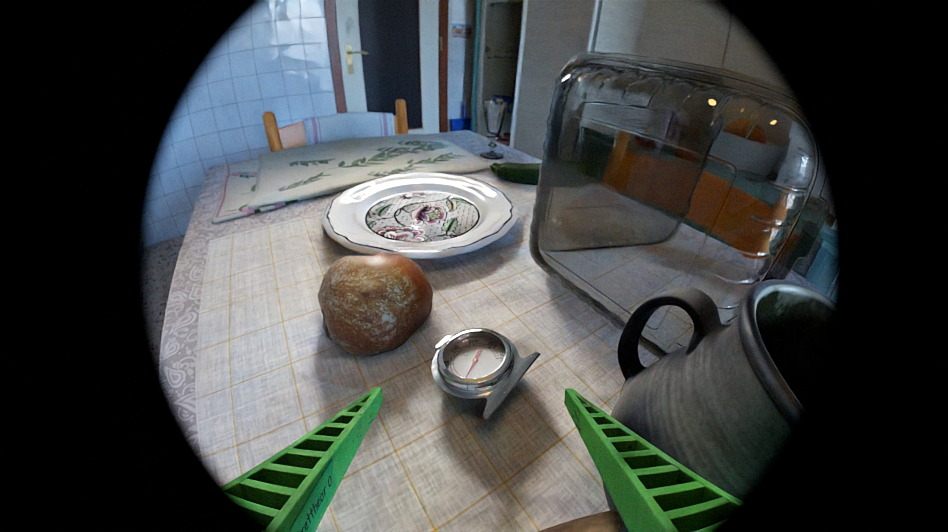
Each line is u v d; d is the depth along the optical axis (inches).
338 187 19.57
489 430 8.02
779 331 5.17
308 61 67.19
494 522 6.23
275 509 2.76
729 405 3.91
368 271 9.42
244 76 60.70
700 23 50.24
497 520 6.26
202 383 8.13
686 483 3.37
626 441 4.49
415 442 7.62
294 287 12.10
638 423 5.26
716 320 5.46
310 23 62.86
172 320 9.87
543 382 9.34
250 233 15.25
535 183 22.50
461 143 31.86
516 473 7.15
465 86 94.46
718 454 3.82
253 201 17.20
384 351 9.54
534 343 10.59
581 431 5.47
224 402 7.79
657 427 4.83
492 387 7.84
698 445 4.10
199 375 8.33
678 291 5.89
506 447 7.67
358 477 6.77
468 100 97.61
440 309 11.66
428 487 6.75
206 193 19.18
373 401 5.86
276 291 11.82
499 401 7.50
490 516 6.33
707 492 3.20
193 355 8.88
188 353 8.89
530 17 65.02
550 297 12.62
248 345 9.55
